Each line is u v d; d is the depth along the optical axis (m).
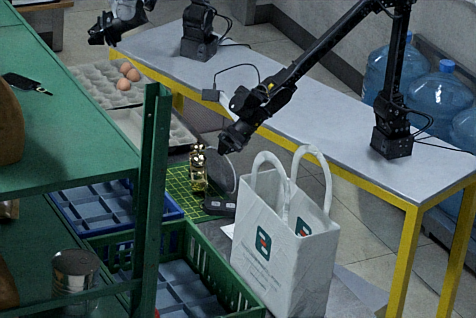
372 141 3.740
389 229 4.892
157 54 4.144
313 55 3.387
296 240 2.855
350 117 3.897
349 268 4.634
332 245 2.913
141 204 2.521
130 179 2.526
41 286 2.766
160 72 4.057
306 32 6.184
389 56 3.564
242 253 3.111
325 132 3.796
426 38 5.337
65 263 2.670
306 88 4.039
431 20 5.285
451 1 5.145
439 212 4.849
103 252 3.039
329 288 2.987
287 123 3.821
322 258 2.921
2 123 2.381
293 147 3.763
